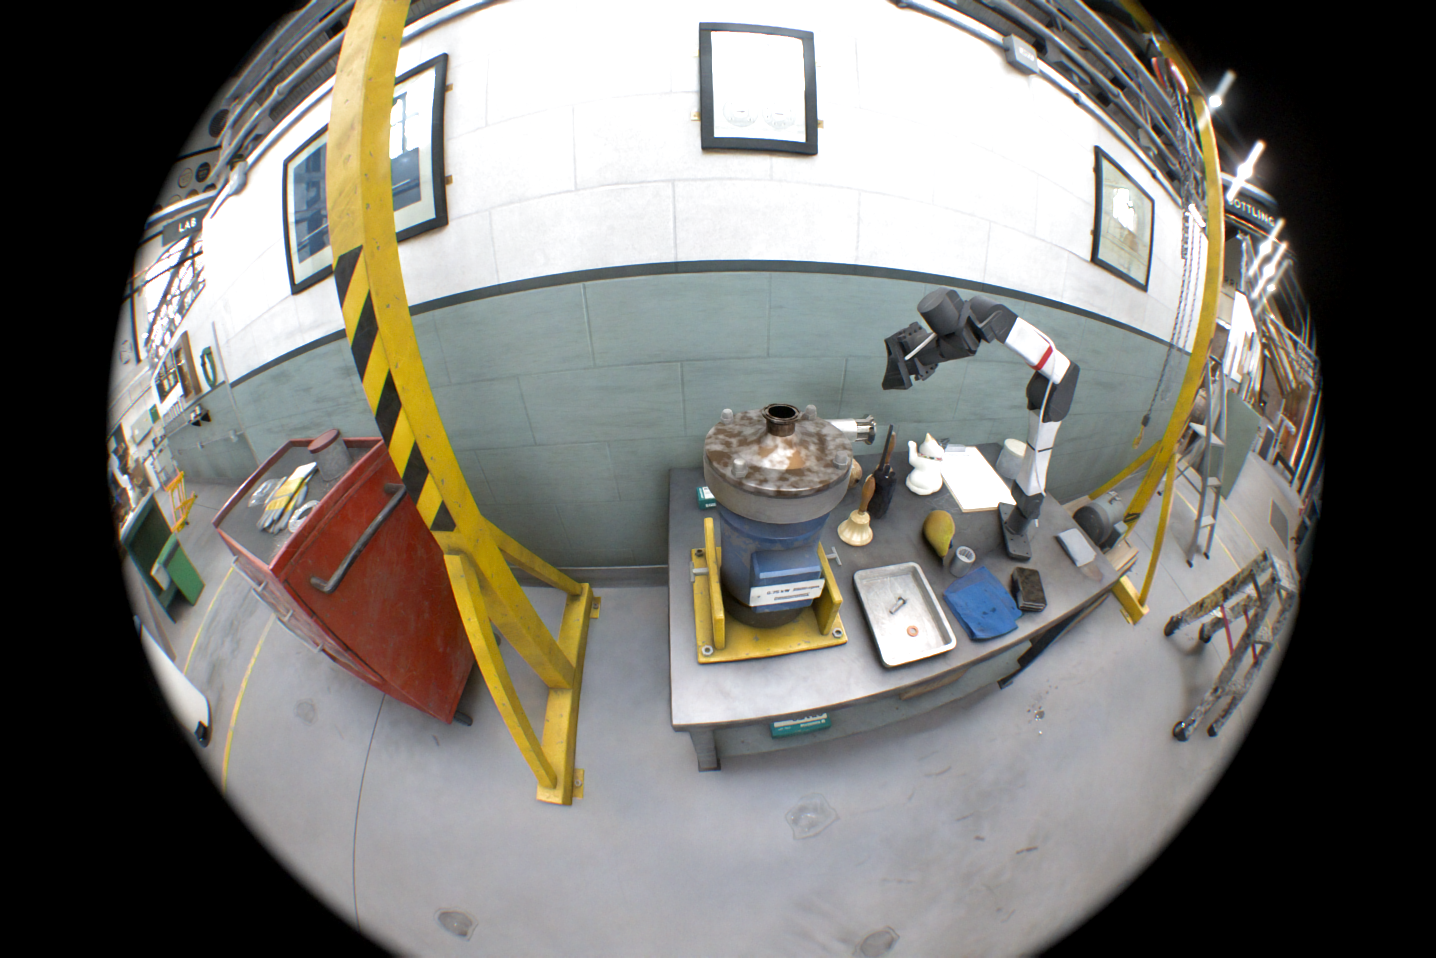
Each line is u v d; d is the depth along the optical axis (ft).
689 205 2.443
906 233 2.621
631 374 3.125
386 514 1.977
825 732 2.559
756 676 1.742
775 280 2.806
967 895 0.855
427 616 2.505
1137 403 3.960
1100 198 2.124
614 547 4.204
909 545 2.476
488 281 2.541
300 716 1.689
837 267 2.773
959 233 2.607
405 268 2.317
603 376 3.107
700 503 2.872
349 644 1.522
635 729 2.974
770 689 1.670
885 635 1.867
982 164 2.222
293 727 1.468
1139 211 2.091
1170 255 2.363
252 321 1.948
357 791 1.347
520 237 2.402
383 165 0.919
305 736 1.497
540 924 0.878
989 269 2.786
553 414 3.245
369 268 1.039
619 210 2.408
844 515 2.797
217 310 1.545
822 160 2.293
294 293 1.992
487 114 1.784
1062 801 1.284
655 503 3.893
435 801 1.755
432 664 2.395
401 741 2.209
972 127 2.026
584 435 3.391
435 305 2.554
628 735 2.910
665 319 2.904
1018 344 1.612
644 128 2.081
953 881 1.086
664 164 2.253
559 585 3.561
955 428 3.751
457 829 1.570
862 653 1.803
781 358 3.169
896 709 2.639
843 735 2.508
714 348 3.073
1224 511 3.349
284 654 2.312
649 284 2.741
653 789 2.424
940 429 3.736
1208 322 1.467
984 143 2.100
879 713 2.637
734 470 1.389
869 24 1.545
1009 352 3.281
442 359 2.820
